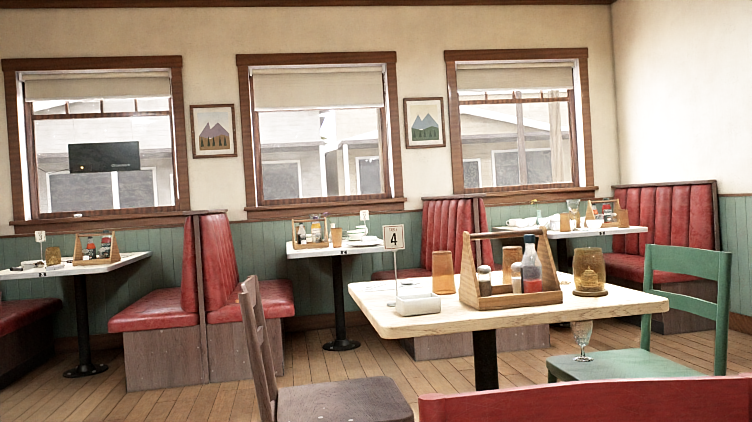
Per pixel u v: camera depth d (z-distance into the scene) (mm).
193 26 4596
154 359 3403
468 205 3704
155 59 4534
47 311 4107
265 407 1475
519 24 5027
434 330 1363
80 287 3851
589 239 5136
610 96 5165
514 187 5133
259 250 4681
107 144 4589
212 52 4620
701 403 633
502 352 3744
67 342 4445
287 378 3463
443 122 4898
